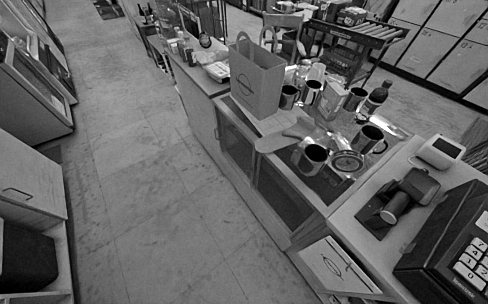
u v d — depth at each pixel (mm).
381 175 665
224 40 2593
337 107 773
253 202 1212
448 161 643
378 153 700
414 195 512
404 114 2295
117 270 1185
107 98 2284
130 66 2786
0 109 1448
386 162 704
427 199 603
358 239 526
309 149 646
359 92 867
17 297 776
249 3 4437
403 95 2558
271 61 734
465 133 2110
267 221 1147
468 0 2025
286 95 799
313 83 896
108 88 2416
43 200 1160
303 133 779
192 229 1357
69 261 1190
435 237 454
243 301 1110
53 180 1349
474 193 516
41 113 1618
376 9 2798
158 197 1503
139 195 1508
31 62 1706
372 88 2640
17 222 1058
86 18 3983
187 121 2077
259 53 771
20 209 1018
